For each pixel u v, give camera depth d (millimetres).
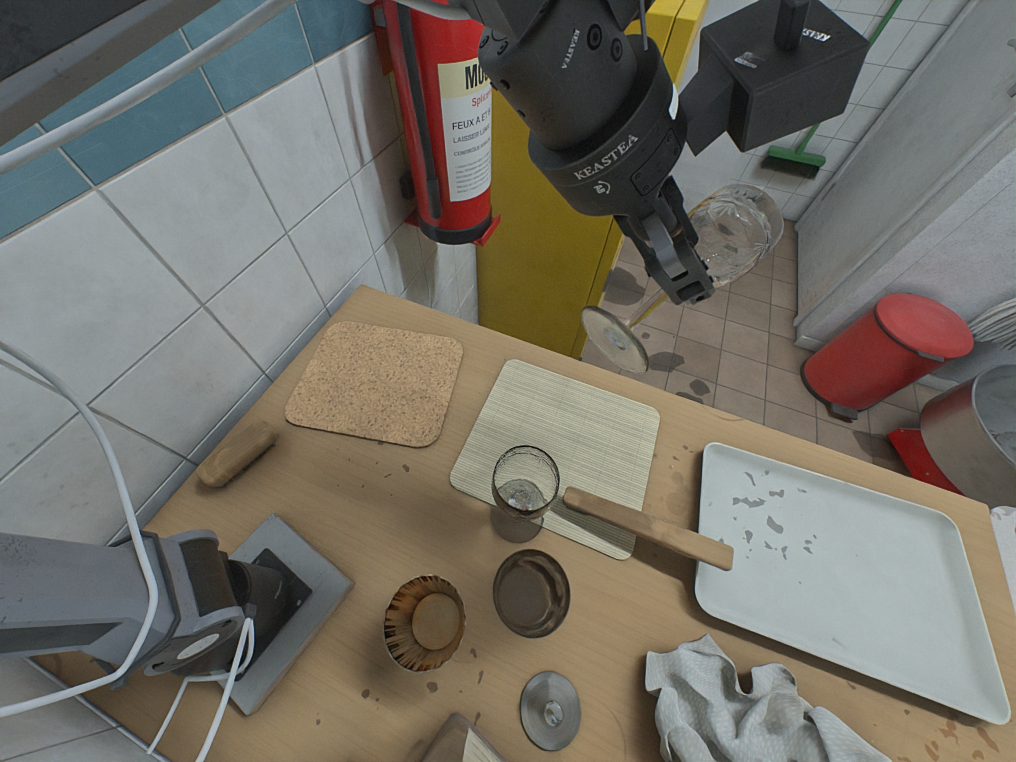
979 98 1236
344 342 622
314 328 655
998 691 383
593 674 399
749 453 512
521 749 367
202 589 297
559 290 1212
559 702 380
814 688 396
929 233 1263
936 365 1296
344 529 471
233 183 444
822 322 1653
